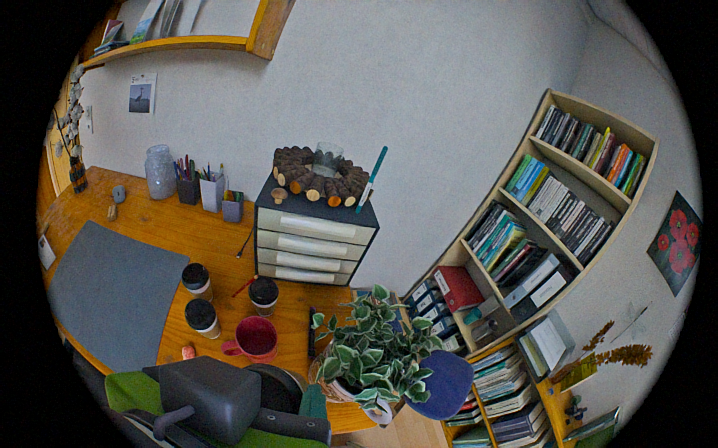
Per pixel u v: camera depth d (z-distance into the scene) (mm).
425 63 518
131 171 429
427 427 656
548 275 554
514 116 685
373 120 621
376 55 483
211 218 520
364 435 570
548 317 635
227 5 250
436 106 623
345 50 458
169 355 180
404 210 901
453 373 582
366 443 528
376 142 674
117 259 215
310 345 352
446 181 845
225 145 546
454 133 703
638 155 202
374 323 220
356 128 628
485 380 626
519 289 645
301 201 390
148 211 385
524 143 739
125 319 149
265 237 379
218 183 506
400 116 628
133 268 242
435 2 369
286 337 360
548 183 622
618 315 279
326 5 349
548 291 518
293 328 385
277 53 417
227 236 502
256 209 336
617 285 338
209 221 507
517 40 449
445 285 1068
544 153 747
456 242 1091
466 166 814
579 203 479
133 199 366
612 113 281
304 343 366
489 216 922
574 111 523
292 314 413
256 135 560
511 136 751
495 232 872
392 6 377
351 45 451
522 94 616
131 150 383
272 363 297
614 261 385
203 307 243
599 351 293
